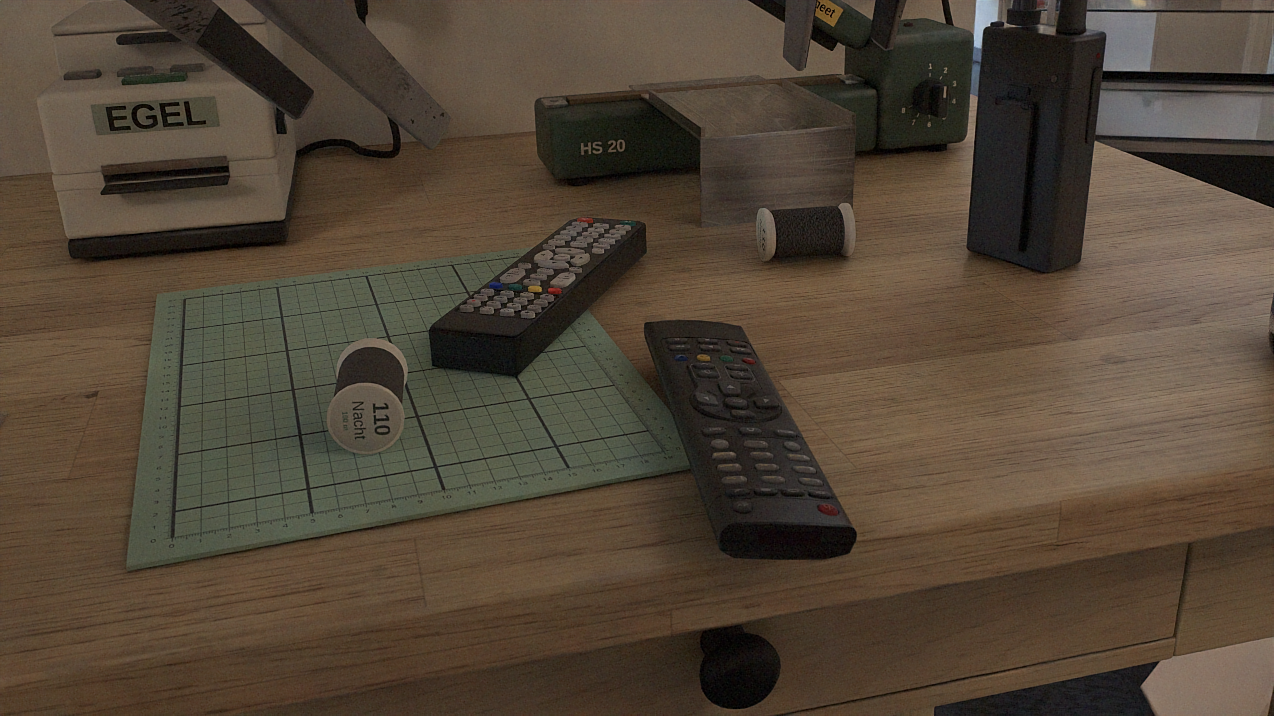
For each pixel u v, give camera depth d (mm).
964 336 617
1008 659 575
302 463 506
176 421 546
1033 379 568
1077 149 677
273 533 456
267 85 562
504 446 515
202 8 532
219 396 570
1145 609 585
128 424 551
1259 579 599
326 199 885
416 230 809
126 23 782
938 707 1729
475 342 576
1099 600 576
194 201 762
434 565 438
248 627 407
